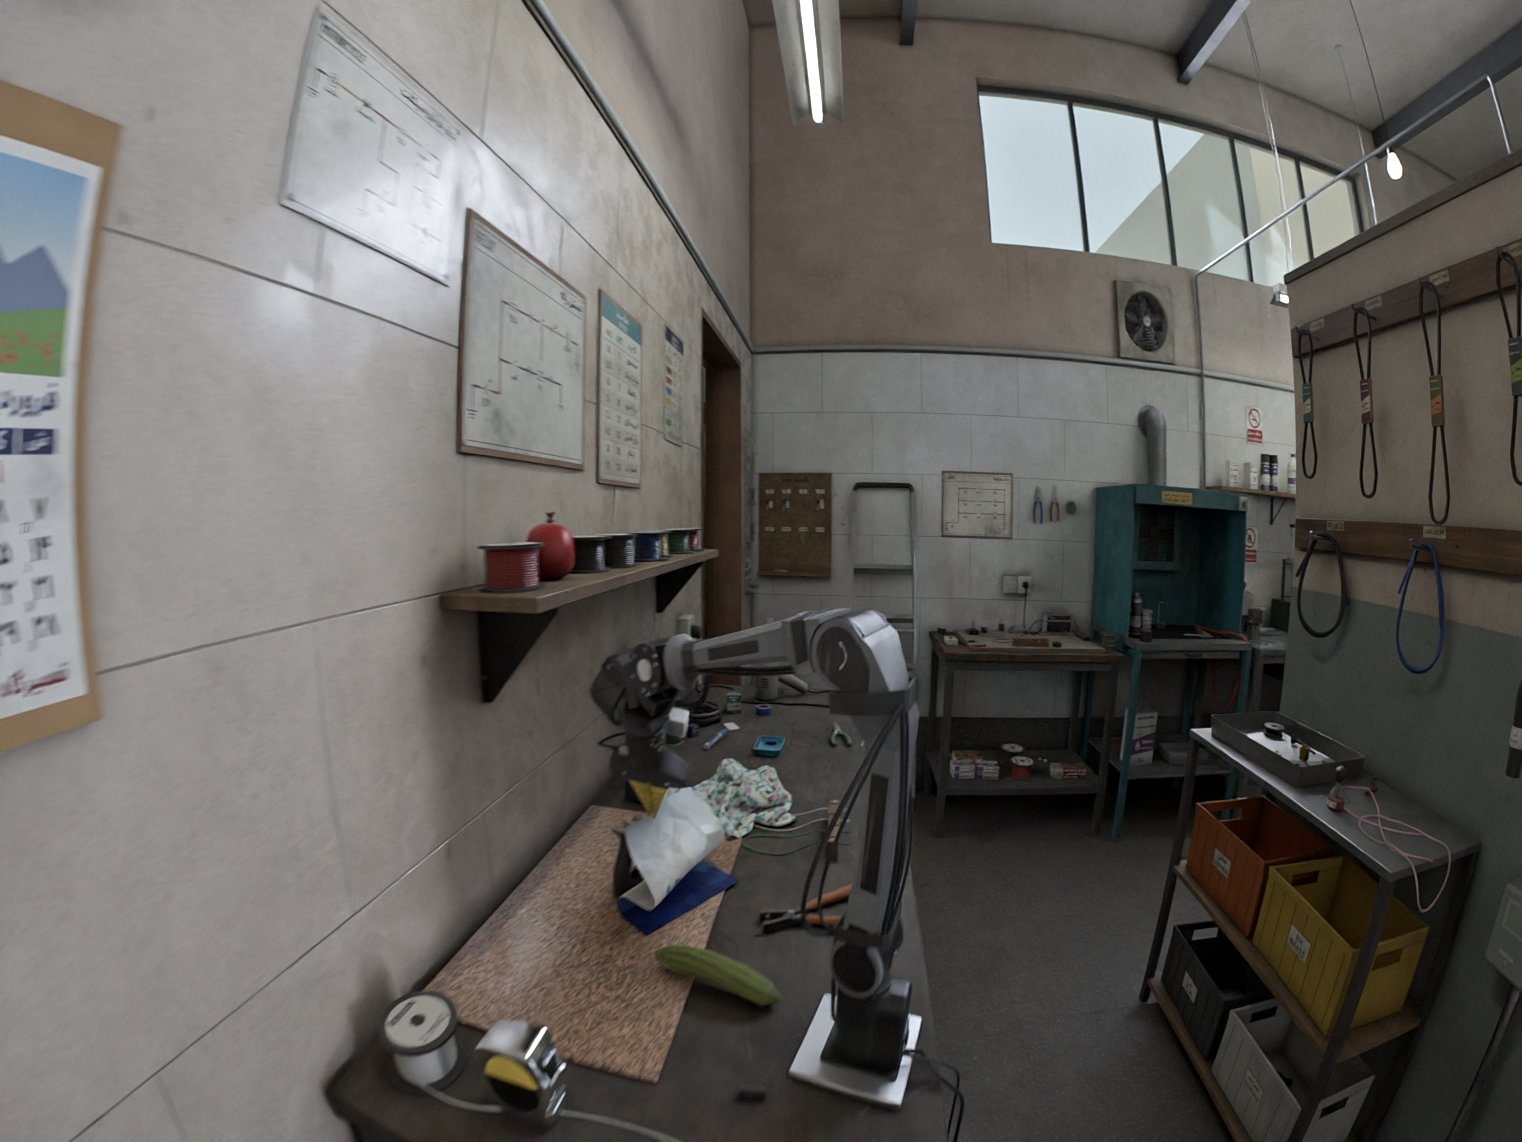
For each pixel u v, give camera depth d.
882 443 3.308
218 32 0.305
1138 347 2.931
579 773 1.225
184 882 0.352
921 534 3.314
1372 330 0.933
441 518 0.765
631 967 0.753
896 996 0.573
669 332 1.791
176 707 0.363
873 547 3.373
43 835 0.221
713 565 3.163
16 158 0.150
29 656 0.216
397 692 0.676
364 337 0.589
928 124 3.064
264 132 0.394
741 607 3.195
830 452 3.369
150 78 0.253
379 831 0.629
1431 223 0.653
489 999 0.661
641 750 0.755
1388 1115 0.628
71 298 0.229
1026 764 2.876
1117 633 2.773
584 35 1.076
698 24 2.004
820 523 3.402
